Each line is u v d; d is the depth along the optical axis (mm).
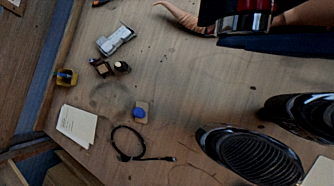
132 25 502
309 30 275
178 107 376
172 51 410
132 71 469
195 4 398
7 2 451
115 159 448
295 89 272
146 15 478
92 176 632
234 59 330
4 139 590
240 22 149
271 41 119
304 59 272
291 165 146
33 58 598
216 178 311
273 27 304
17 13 485
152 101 416
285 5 164
